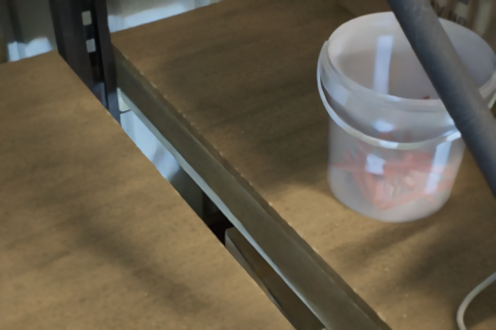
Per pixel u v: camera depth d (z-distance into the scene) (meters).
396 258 0.850
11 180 0.944
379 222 0.894
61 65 1.149
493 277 0.822
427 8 0.507
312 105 1.077
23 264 0.835
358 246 0.864
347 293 0.829
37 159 0.976
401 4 0.509
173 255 0.849
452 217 0.903
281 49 1.194
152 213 0.901
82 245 0.859
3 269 0.829
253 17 1.272
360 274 0.831
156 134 1.179
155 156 1.779
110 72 1.221
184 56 1.174
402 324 0.779
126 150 0.993
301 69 1.150
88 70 1.243
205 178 1.069
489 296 0.809
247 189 0.957
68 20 1.125
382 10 1.212
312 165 0.974
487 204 0.921
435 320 0.783
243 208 0.992
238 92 1.100
